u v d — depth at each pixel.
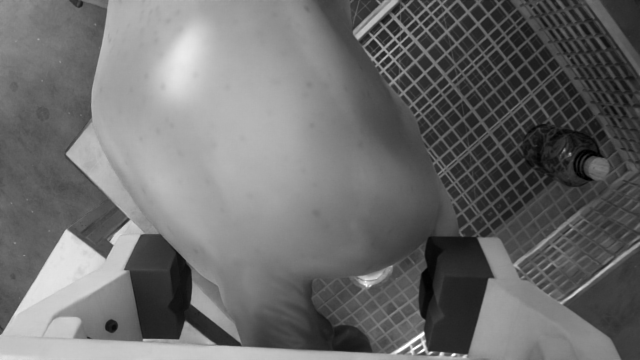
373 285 0.438
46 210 1.468
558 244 0.375
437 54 0.350
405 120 0.086
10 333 0.097
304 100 0.070
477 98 0.352
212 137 0.077
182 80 0.076
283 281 0.086
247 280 0.087
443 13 0.332
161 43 0.077
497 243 0.088
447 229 0.104
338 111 0.070
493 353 0.085
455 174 0.386
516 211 0.377
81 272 0.697
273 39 0.069
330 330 0.097
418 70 0.361
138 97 0.083
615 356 0.060
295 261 0.082
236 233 0.084
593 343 0.063
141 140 0.087
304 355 0.067
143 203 0.098
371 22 0.286
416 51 0.355
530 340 0.074
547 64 0.317
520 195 0.370
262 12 0.068
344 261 0.081
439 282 0.088
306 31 0.069
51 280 0.718
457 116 0.365
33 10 1.224
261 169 0.076
